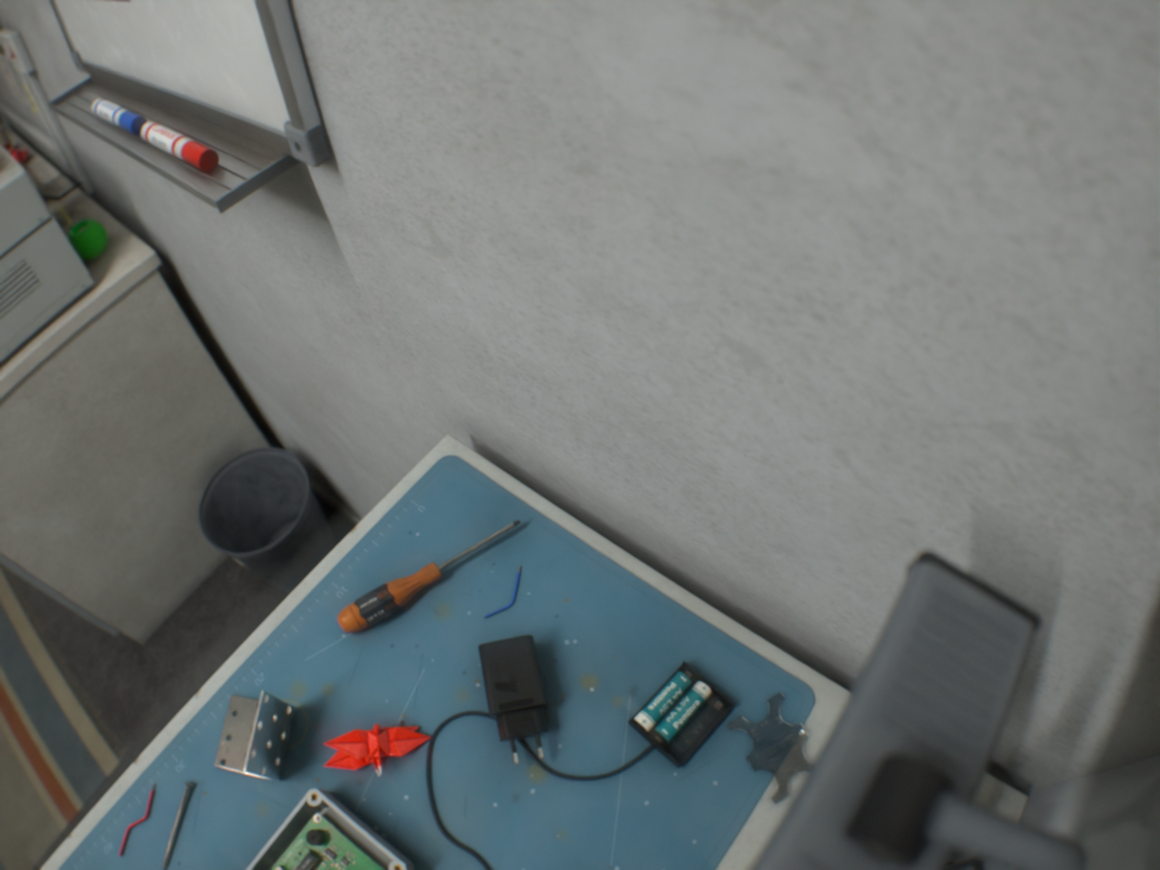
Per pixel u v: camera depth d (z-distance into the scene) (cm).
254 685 45.9
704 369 34.7
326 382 83.8
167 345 106.3
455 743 43.9
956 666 17.4
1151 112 13.2
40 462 91.9
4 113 143.2
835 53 18.7
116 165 84.8
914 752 16.0
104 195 105.7
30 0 63.1
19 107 117.8
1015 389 22.9
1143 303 17.0
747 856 39.1
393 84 33.4
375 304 55.9
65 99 59.7
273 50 35.1
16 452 86.8
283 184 51.0
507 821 40.7
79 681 124.9
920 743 16.1
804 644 49.7
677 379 36.7
